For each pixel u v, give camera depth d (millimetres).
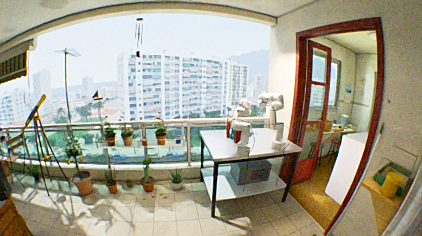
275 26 2003
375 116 794
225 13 1801
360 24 760
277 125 1495
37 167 1689
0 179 905
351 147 1483
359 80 2542
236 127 1480
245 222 1540
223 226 1498
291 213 1591
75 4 1141
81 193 1663
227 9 1784
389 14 454
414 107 441
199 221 1566
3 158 1529
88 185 1711
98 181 2046
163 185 2167
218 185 1866
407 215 170
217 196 1670
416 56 349
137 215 1561
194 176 2367
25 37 1173
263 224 1487
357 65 2521
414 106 440
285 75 1967
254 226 1473
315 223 1361
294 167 1676
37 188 1480
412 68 410
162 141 1996
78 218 1290
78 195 1653
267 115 2488
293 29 1652
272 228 1416
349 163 1495
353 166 1427
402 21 365
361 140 1421
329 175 2255
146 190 1967
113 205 1642
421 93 368
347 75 2572
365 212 782
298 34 1572
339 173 1643
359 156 1351
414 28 284
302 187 2053
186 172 2322
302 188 2030
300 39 1583
